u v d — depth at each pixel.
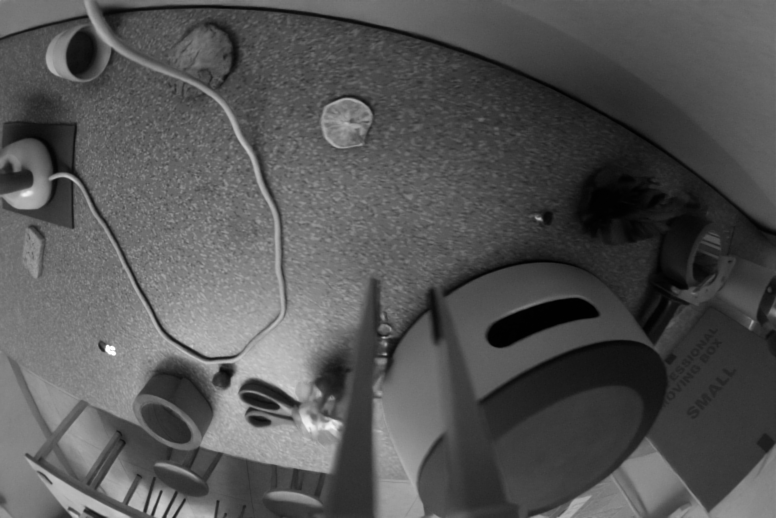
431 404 0.262
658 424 0.373
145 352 0.329
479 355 0.256
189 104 0.246
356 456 0.092
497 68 0.266
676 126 0.232
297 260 0.311
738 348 0.324
